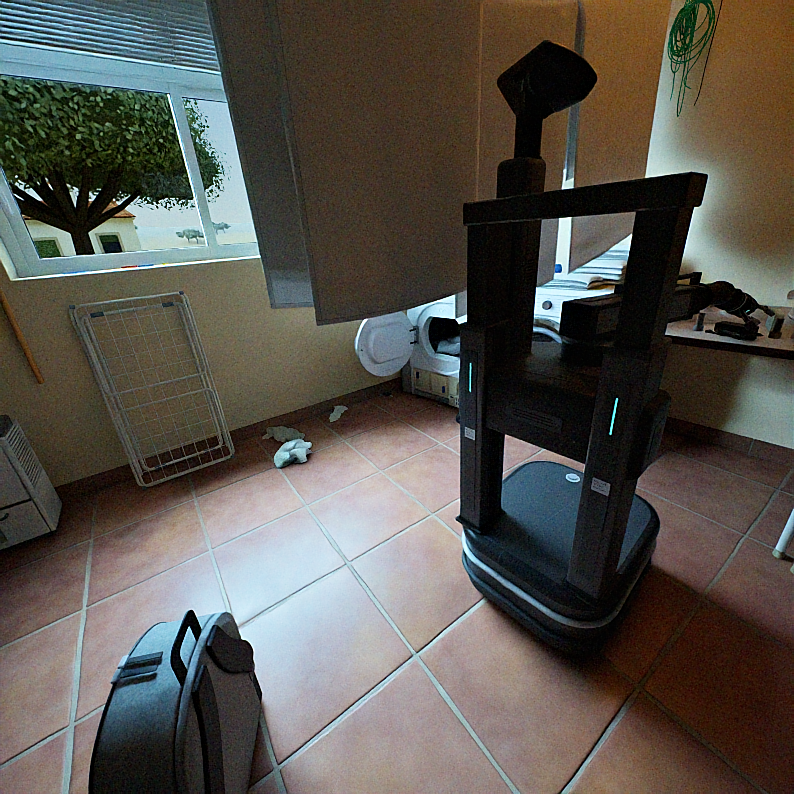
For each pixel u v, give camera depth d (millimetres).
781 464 1761
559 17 1158
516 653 1070
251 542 1543
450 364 2437
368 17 741
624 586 962
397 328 2369
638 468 743
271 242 918
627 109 1439
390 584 1310
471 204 825
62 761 915
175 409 2079
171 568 1449
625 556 1028
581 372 919
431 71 856
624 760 843
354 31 732
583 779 819
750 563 1285
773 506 1520
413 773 848
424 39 824
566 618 966
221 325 2088
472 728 918
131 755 606
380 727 932
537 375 895
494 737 898
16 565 1518
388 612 1214
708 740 865
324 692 1013
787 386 1671
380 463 2008
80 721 993
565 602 939
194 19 1631
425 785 829
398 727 929
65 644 1192
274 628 1192
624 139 1484
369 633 1154
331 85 732
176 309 1907
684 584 1231
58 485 1870
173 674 678
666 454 1900
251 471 2026
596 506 817
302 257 969
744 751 843
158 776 601
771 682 961
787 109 1429
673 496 1615
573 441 821
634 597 1201
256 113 820
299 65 689
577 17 1233
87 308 1735
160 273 1856
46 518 1622
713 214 1678
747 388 1778
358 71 758
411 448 2126
